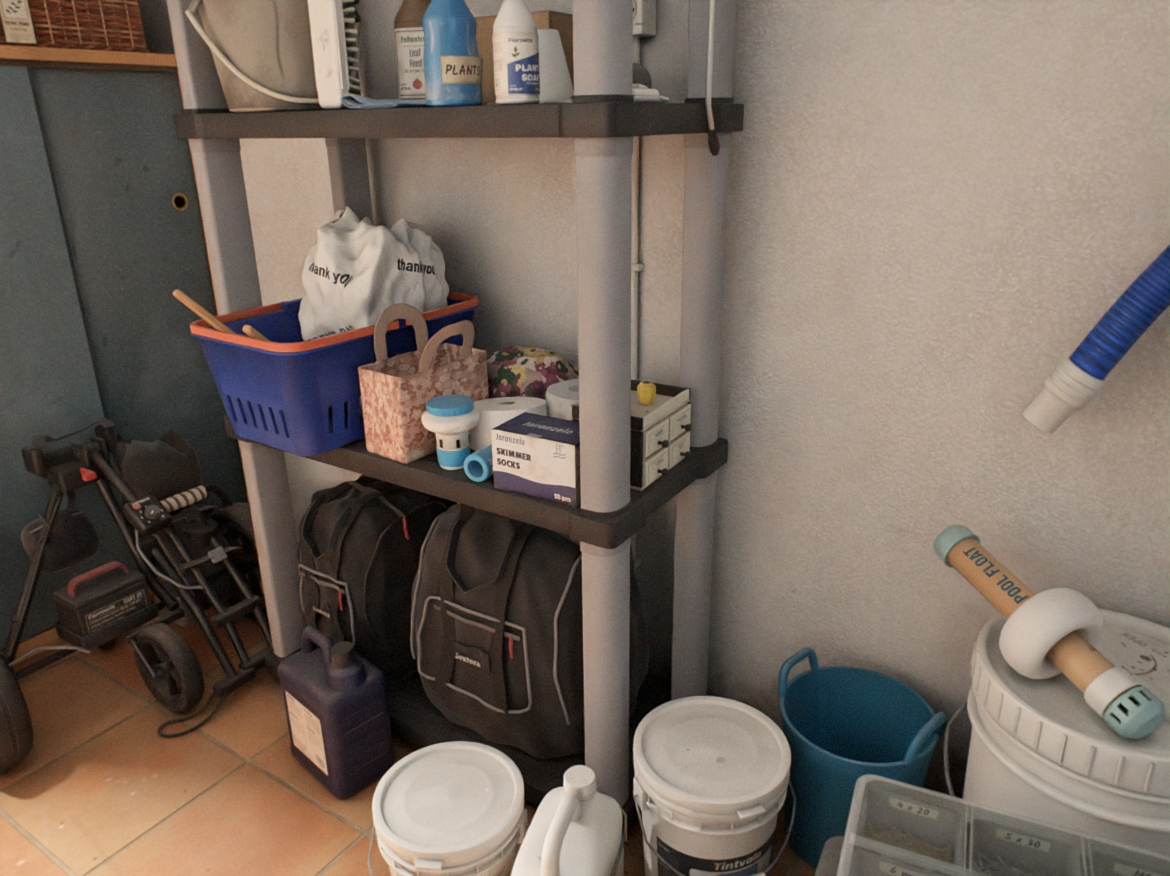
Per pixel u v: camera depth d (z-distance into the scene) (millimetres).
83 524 1817
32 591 1702
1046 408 1120
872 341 1342
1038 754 1046
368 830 1474
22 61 1741
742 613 1636
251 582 2078
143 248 2041
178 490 1916
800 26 1262
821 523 1486
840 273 1336
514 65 1070
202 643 2013
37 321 1855
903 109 1215
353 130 1248
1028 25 1106
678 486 1377
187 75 1425
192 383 2212
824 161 1300
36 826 1492
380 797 1265
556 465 1236
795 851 1416
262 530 1717
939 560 1389
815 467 1461
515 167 1622
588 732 1354
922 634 1441
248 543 2051
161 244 2076
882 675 1449
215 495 2329
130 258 2019
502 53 1070
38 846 1452
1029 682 1116
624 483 1215
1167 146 1064
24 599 1687
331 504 1663
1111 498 1218
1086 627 1071
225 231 1527
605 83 1014
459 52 1127
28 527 1743
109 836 1468
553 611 1416
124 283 2018
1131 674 1025
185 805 1535
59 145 1846
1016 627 1081
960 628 1403
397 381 1364
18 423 1860
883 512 1418
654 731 1310
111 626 1720
